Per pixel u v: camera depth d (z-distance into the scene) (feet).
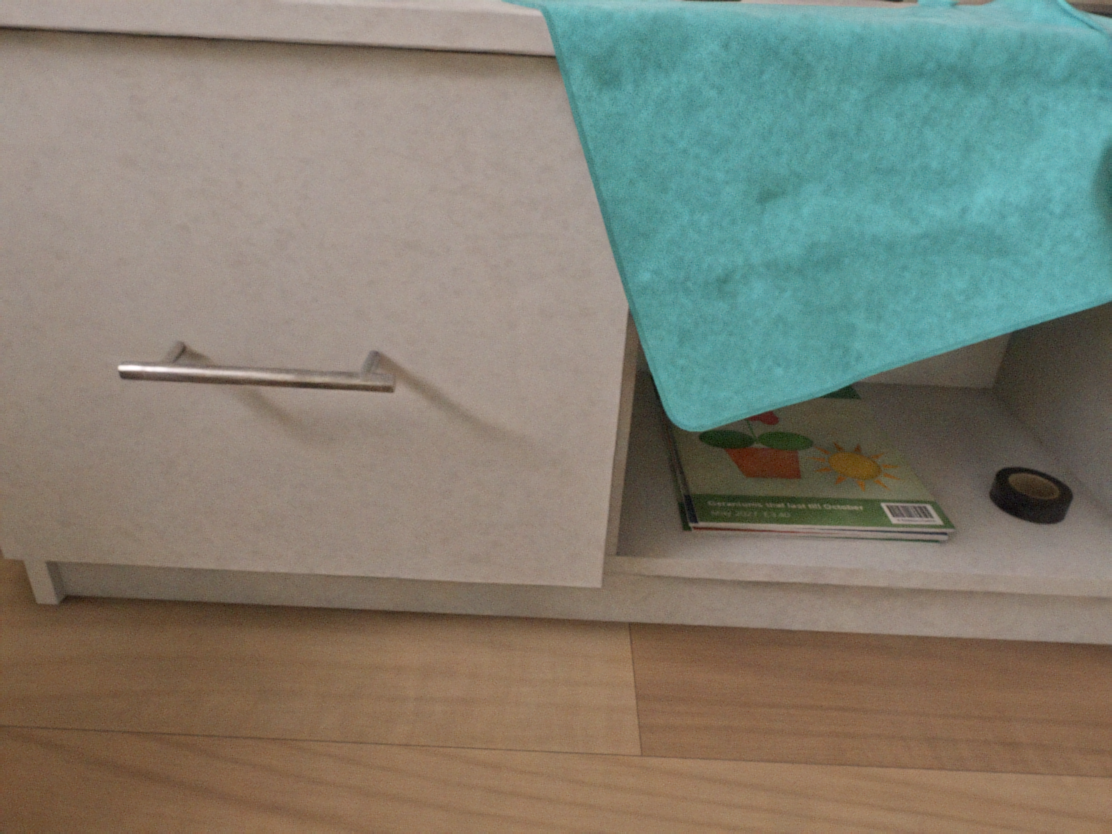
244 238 1.704
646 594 2.272
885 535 2.247
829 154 1.544
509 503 2.008
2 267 1.742
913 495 2.379
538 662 2.175
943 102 1.507
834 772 1.922
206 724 1.956
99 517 2.048
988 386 3.130
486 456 1.945
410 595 2.288
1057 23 1.661
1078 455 2.605
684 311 1.674
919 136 1.528
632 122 1.527
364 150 1.616
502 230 1.687
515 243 1.700
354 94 1.567
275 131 1.601
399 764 1.886
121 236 1.706
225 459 1.961
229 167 1.636
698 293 1.653
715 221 1.592
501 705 2.046
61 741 1.896
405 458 1.952
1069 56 1.460
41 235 1.708
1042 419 2.802
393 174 1.637
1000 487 2.425
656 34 1.459
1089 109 1.489
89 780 1.814
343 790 1.822
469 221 1.679
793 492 2.363
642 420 2.793
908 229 1.574
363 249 1.711
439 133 1.598
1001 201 1.536
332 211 1.674
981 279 1.597
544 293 1.750
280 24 1.475
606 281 1.735
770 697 2.108
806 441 2.617
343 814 1.772
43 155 1.630
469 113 1.580
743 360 1.706
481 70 1.543
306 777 1.846
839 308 1.655
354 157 1.623
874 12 1.797
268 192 1.658
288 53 1.534
